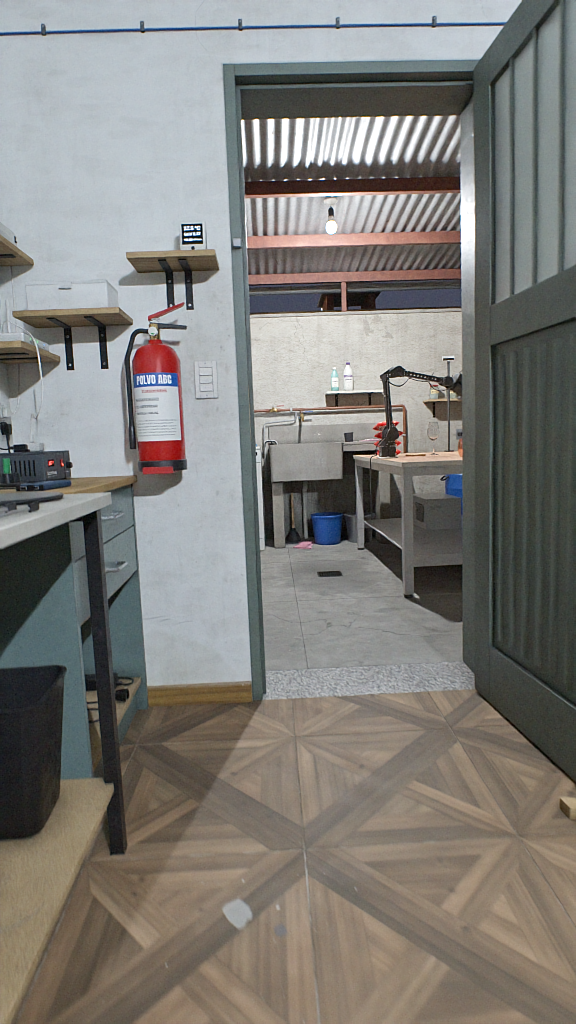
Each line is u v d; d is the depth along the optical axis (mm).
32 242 1778
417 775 1497
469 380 2036
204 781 1507
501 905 1071
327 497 5174
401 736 1696
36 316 1646
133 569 1824
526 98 1505
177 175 1769
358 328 5011
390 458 3609
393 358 5050
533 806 1352
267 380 5038
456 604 2987
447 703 1892
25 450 1627
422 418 5119
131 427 1738
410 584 3129
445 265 4991
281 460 4587
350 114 1978
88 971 966
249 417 1861
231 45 1730
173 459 1715
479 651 1923
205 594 1924
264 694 2014
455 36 1747
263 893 1123
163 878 1172
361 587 3399
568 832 1260
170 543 1900
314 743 1676
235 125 1757
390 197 3754
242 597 1929
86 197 1768
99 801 1164
